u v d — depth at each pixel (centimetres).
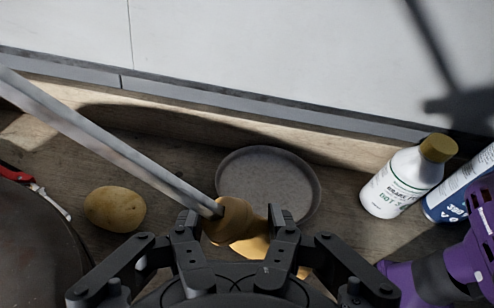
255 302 10.2
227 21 39.7
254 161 53.5
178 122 52.4
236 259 44.5
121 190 42.8
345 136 51.3
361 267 15.9
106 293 14.8
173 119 51.9
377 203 50.2
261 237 22.3
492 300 27.2
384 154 53.3
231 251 45.1
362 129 51.8
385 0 35.8
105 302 14.6
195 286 13.5
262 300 10.3
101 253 42.3
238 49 42.6
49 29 43.3
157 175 18.4
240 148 52.1
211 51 43.3
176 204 48.3
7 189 30.5
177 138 55.6
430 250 50.0
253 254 23.0
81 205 46.0
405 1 35.6
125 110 51.5
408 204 48.4
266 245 22.6
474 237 29.3
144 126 54.1
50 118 15.4
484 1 35.0
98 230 44.1
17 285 25.3
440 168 43.2
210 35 41.5
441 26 37.4
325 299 13.9
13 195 30.2
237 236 21.0
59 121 15.5
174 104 49.9
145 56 45.1
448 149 41.1
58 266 26.9
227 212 21.4
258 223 22.5
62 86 48.8
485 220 26.8
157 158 52.8
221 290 14.4
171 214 47.2
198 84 47.8
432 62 41.1
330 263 18.6
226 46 42.5
